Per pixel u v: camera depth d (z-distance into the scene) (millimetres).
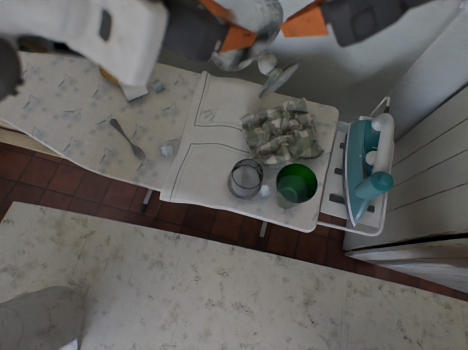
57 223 716
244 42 370
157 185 754
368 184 648
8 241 703
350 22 261
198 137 797
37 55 872
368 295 673
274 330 648
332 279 683
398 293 676
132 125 807
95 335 643
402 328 654
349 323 655
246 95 841
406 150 1131
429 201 890
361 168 720
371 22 260
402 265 1278
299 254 1552
